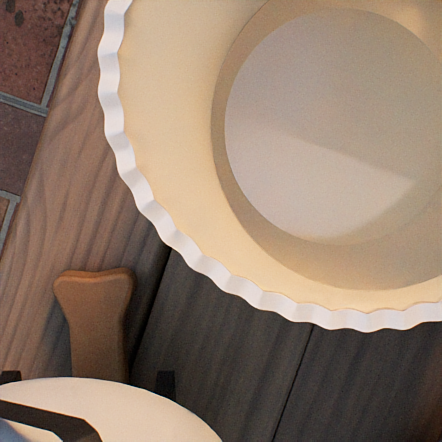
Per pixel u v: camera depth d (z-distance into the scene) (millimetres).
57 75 1131
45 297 249
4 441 170
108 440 172
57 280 238
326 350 251
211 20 178
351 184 238
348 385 252
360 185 238
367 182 238
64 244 248
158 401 191
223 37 181
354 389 252
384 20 233
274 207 238
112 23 167
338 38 234
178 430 183
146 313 251
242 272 184
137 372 252
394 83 235
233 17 180
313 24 233
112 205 247
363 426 253
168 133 179
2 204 1149
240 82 235
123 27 168
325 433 254
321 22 233
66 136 244
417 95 235
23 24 1124
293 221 239
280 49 234
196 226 181
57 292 238
